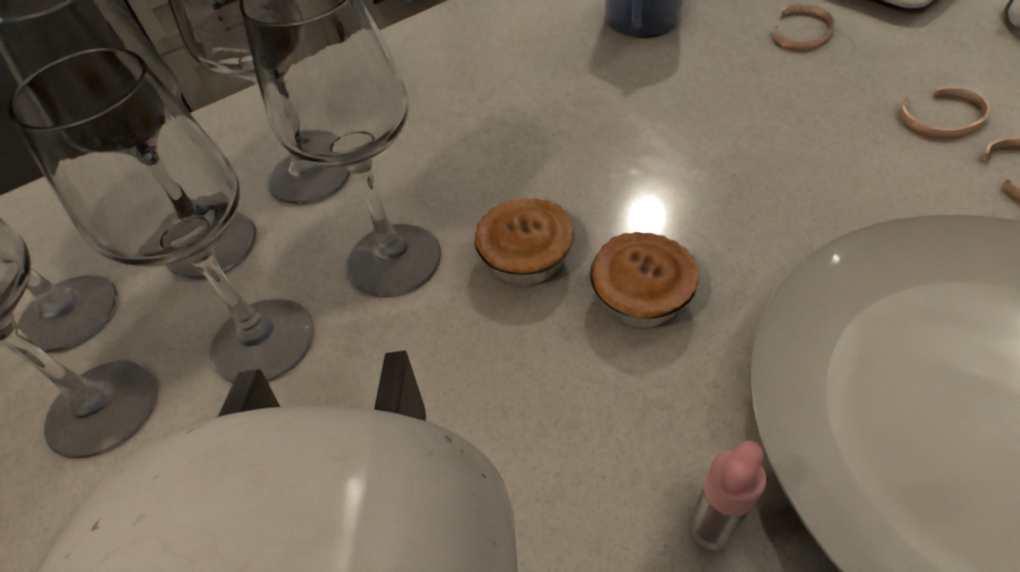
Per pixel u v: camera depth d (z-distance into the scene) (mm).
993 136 510
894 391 377
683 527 345
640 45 627
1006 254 419
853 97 553
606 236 478
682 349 413
